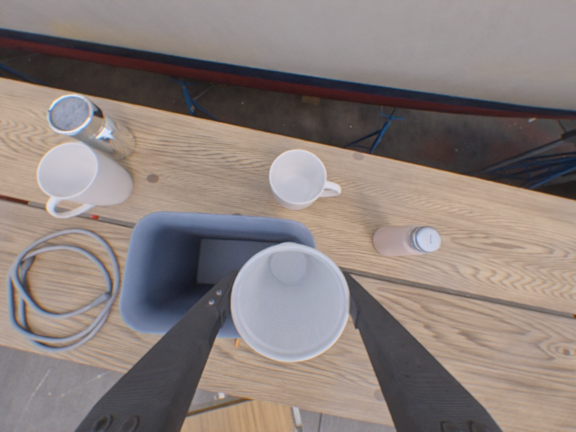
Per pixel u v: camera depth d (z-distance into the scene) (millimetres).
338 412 315
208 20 456
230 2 401
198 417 451
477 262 365
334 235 361
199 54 608
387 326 84
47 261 332
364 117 2887
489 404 327
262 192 369
